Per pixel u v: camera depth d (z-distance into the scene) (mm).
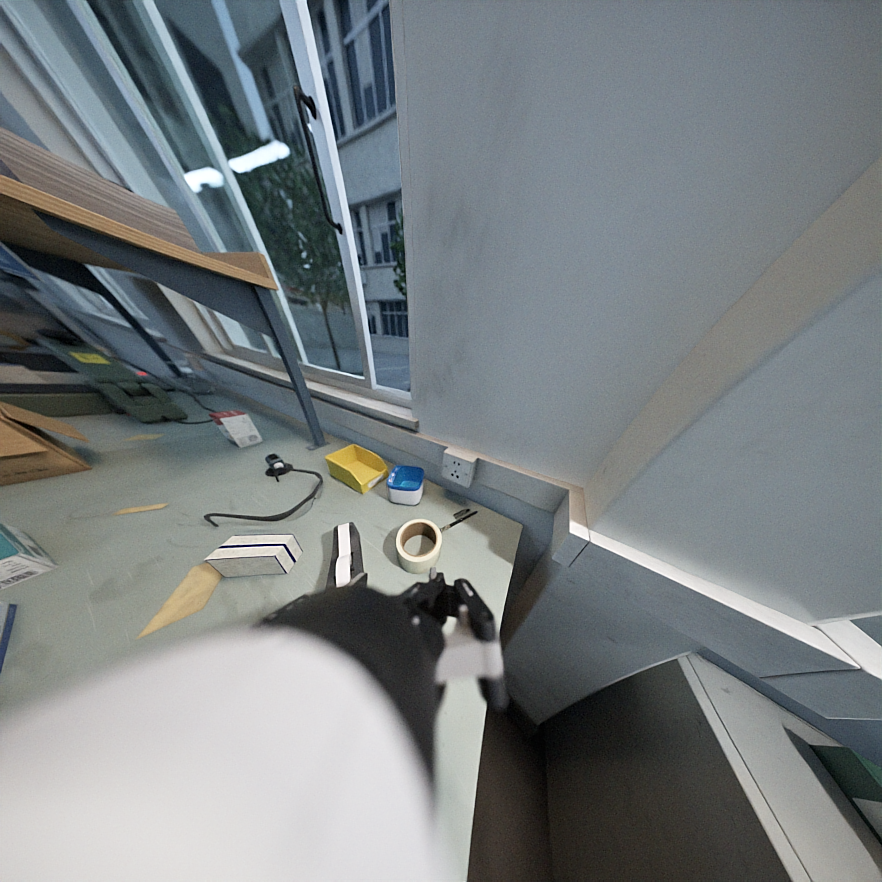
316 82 452
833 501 199
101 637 327
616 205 255
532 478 418
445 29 289
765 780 322
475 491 561
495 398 411
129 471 611
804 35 209
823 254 190
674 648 323
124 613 345
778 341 177
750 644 251
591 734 540
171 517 481
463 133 301
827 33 207
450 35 288
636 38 233
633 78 237
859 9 203
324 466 664
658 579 264
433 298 397
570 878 569
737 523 227
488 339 371
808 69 211
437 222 347
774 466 201
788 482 202
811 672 241
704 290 248
